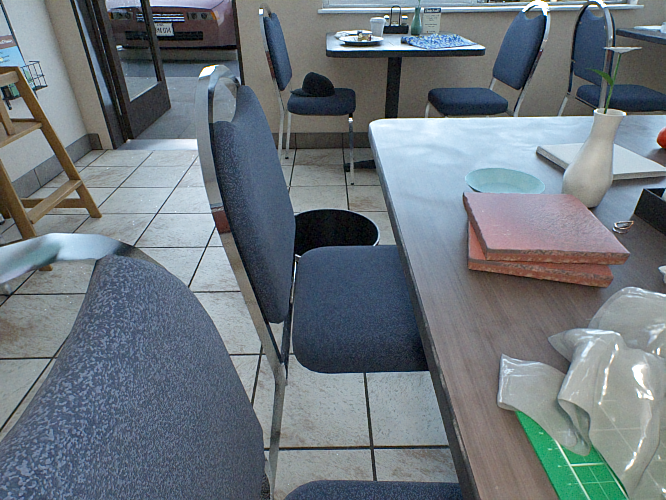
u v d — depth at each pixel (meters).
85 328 0.292
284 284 0.771
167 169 2.776
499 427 0.337
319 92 2.421
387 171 0.778
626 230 0.583
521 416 0.342
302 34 2.718
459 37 2.229
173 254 1.927
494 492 0.296
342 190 2.496
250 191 0.656
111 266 0.323
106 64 2.969
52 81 2.668
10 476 0.213
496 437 0.330
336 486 0.585
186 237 2.053
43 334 1.502
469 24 2.702
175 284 0.384
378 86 2.888
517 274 0.499
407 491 0.578
